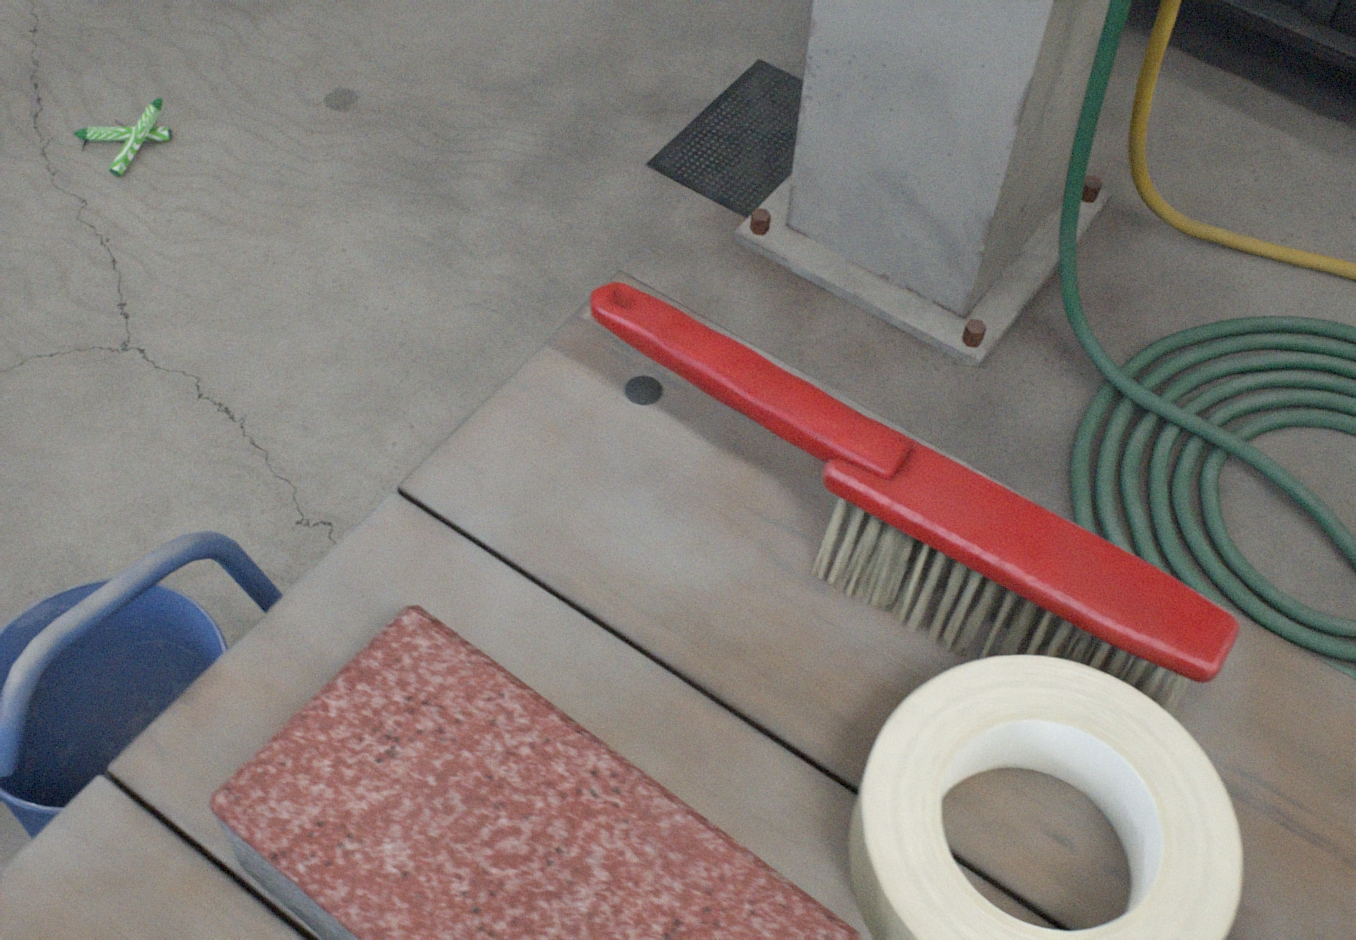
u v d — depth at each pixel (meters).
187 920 0.539
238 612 1.529
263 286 1.789
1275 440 1.687
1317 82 2.047
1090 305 1.800
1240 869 0.516
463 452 0.662
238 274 1.799
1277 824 0.569
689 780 0.574
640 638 0.609
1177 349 1.763
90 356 1.721
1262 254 1.844
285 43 2.048
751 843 0.560
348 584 0.621
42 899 0.542
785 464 0.662
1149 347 1.739
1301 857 0.562
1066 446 1.676
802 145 1.733
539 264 1.820
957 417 1.696
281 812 0.500
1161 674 0.562
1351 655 1.512
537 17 2.093
